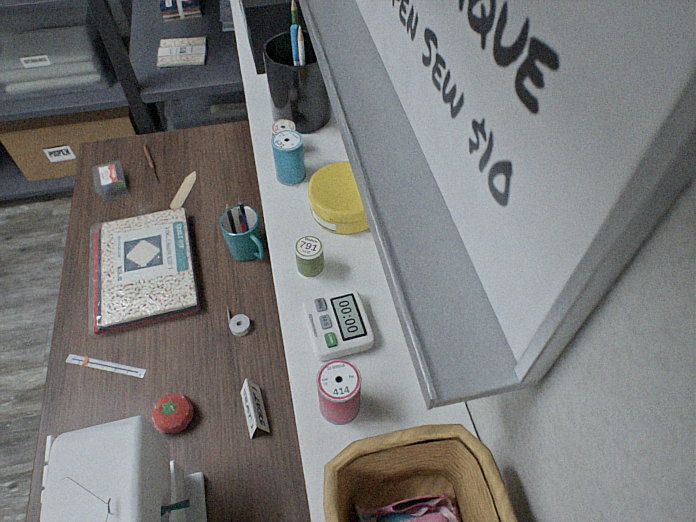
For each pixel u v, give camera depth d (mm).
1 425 1677
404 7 452
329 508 371
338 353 527
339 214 607
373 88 529
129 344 1009
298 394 515
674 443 229
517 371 337
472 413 502
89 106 1921
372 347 547
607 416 276
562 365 314
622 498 275
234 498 842
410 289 382
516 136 294
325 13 619
